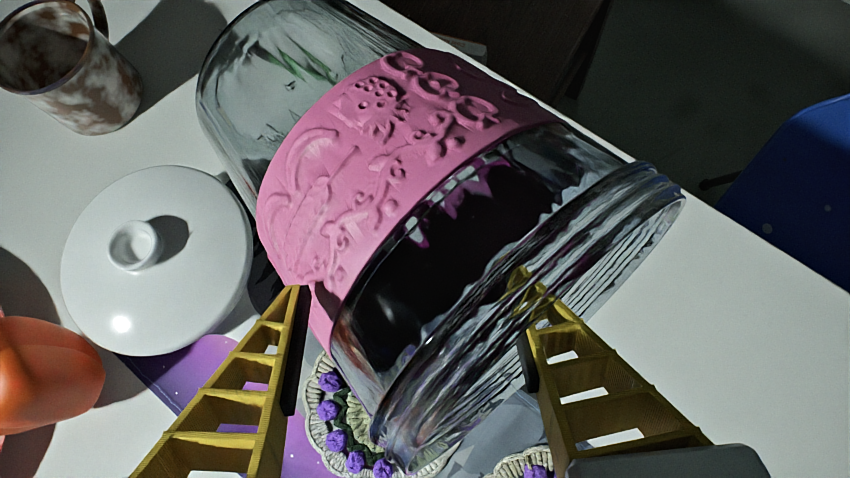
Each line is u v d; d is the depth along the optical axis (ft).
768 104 4.052
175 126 1.586
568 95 4.165
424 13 2.714
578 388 0.331
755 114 4.037
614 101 4.147
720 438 1.249
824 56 4.133
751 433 1.247
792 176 2.315
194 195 1.248
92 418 1.362
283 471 1.291
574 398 1.296
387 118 0.399
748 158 3.943
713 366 1.294
